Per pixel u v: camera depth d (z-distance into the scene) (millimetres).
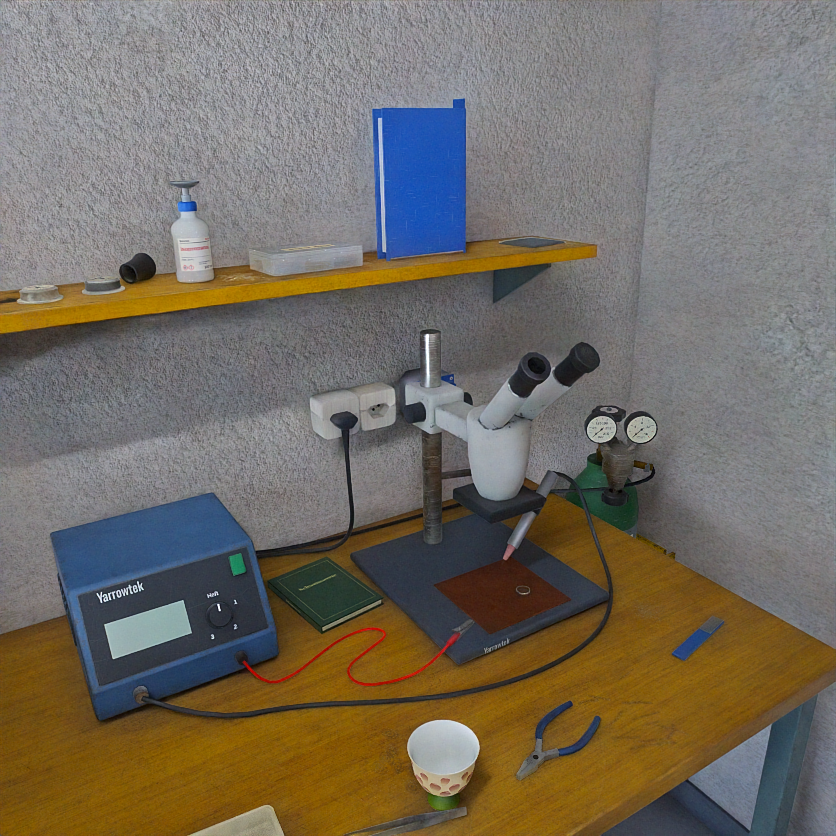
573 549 1182
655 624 995
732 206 1251
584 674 905
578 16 1204
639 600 1047
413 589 1050
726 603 1035
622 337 1478
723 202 1264
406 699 863
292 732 824
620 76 1286
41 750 803
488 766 774
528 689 882
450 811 708
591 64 1246
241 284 887
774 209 1187
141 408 1017
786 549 1292
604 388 1493
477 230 1222
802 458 1232
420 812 722
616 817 730
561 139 1258
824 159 1102
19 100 840
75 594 831
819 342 1167
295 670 923
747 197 1223
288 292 911
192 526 967
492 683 893
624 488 1389
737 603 1035
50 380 945
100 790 752
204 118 951
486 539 1178
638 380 1513
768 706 845
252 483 1140
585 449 1516
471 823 709
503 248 1133
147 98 909
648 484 1547
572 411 1464
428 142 1012
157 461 1051
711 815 1563
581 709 849
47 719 848
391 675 911
